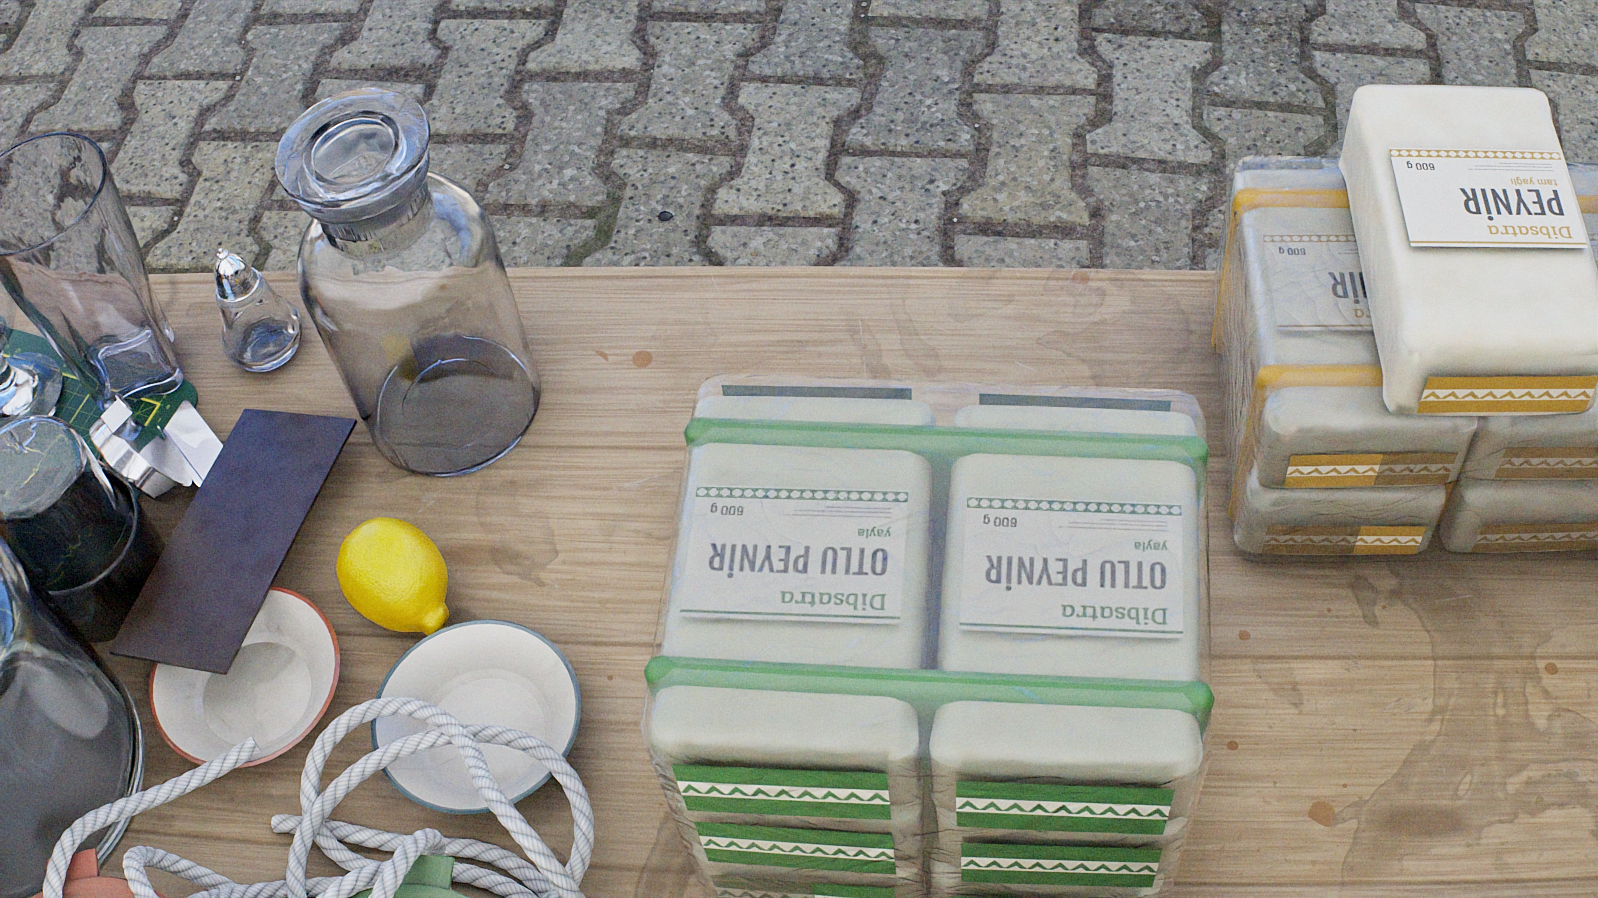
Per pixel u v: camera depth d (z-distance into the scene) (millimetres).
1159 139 2043
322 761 826
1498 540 837
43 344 1018
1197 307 967
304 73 2229
